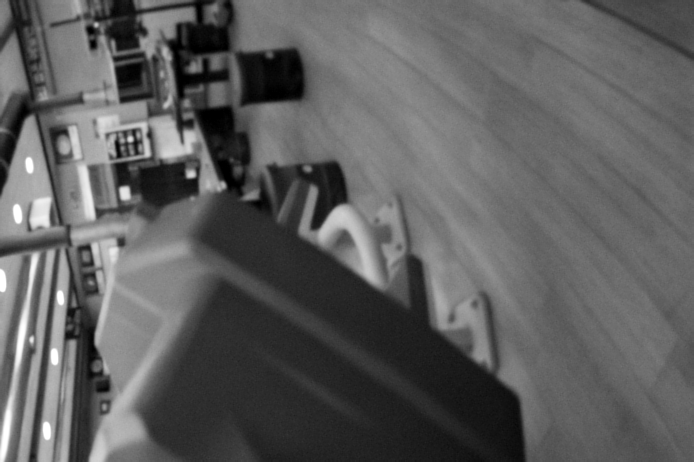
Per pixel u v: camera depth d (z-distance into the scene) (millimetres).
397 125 1759
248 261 102
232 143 4924
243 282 100
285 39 3037
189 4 4489
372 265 1492
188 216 113
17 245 3469
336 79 2322
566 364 915
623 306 692
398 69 1642
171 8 4538
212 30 4904
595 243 767
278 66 2862
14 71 6762
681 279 513
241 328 94
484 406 88
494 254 1223
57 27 7002
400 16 1517
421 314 122
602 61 630
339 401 87
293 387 88
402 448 83
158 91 7459
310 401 86
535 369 1056
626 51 552
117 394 9041
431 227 1620
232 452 78
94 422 8752
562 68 766
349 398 88
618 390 720
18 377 4948
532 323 1058
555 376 964
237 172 3164
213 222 107
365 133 2099
